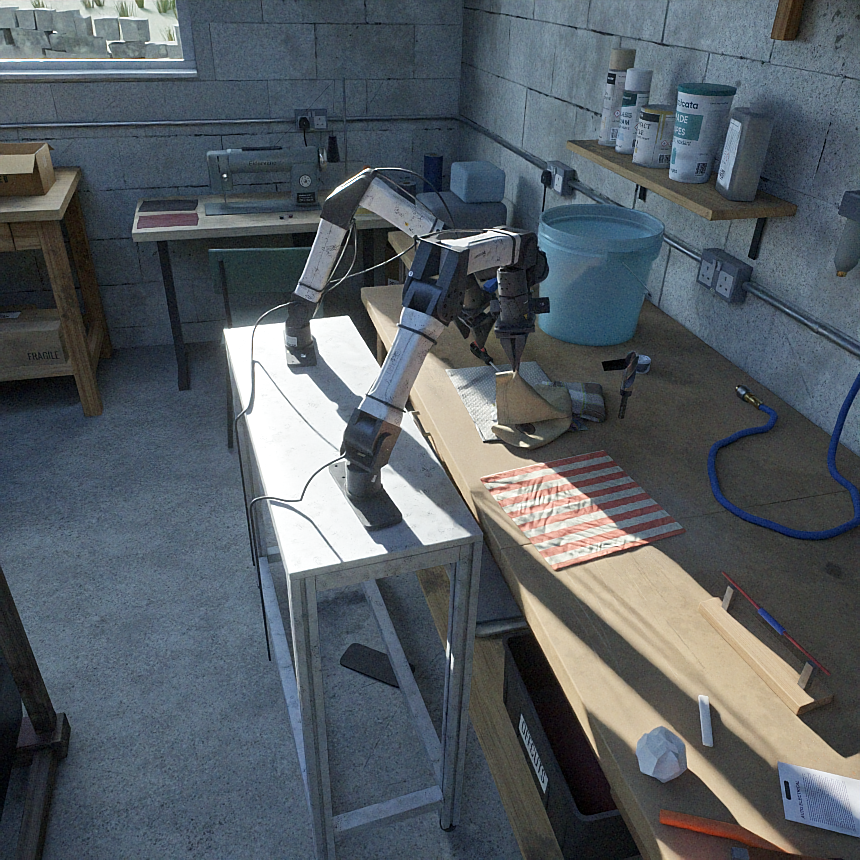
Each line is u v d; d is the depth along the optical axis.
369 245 3.515
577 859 1.438
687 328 2.039
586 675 1.022
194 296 3.772
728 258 1.802
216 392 3.445
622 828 1.407
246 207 3.295
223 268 2.635
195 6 3.134
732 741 0.940
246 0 3.171
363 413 1.293
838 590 1.175
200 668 2.109
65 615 2.265
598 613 1.121
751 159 1.559
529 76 2.817
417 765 1.871
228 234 3.082
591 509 1.332
